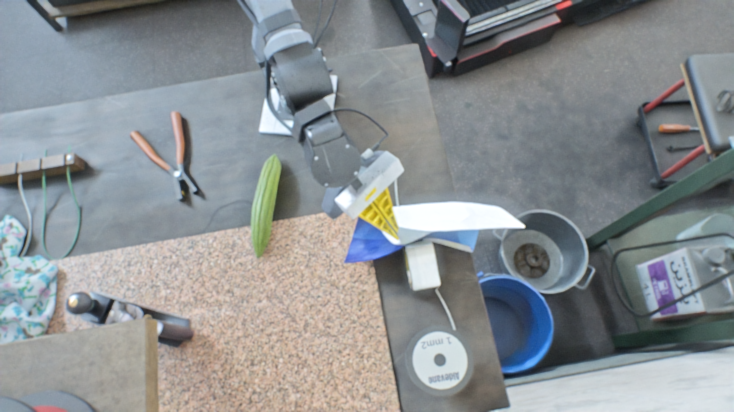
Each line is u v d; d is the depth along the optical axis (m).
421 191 0.830
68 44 2.049
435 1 1.870
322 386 0.723
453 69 1.855
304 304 0.767
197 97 0.917
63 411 0.311
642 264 1.387
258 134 0.883
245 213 0.830
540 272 1.608
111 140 0.892
